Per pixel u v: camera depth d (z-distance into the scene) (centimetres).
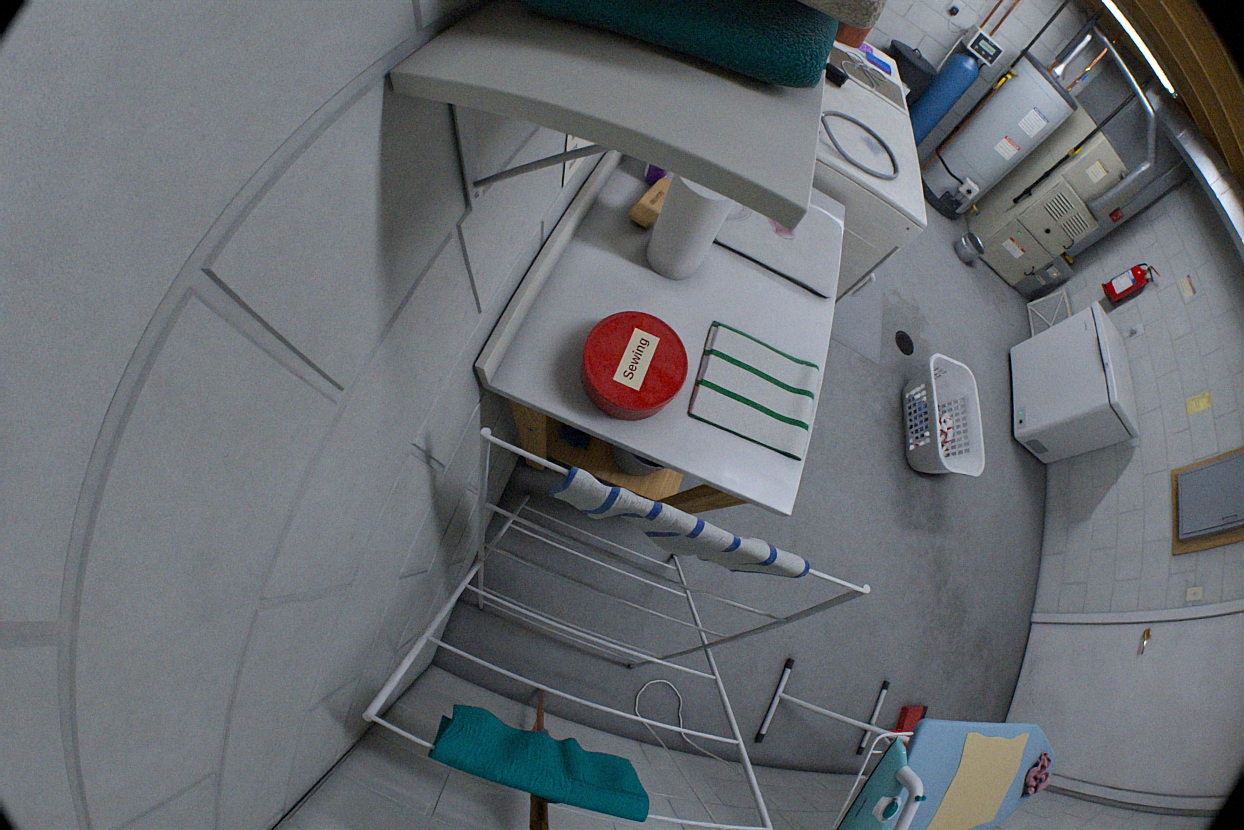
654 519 52.0
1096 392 136.2
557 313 75.3
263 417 23.1
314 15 11.5
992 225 220.9
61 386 7.5
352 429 36.0
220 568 21.6
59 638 7.0
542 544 148.3
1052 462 198.4
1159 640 71.4
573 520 152.1
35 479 6.4
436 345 47.7
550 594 144.1
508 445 50.9
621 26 20.7
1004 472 192.7
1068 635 137.5
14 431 5.0
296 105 14.5
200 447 17.8
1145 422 122.6
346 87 17.2
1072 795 72.8
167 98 7.4
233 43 8.7
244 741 25.7
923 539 171.9
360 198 23.8
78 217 6.0
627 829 72.7
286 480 27.9
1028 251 207.7
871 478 175.2
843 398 183.4
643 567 151.3
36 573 6.0
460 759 39.4
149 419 13.4
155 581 15.1
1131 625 95.2
